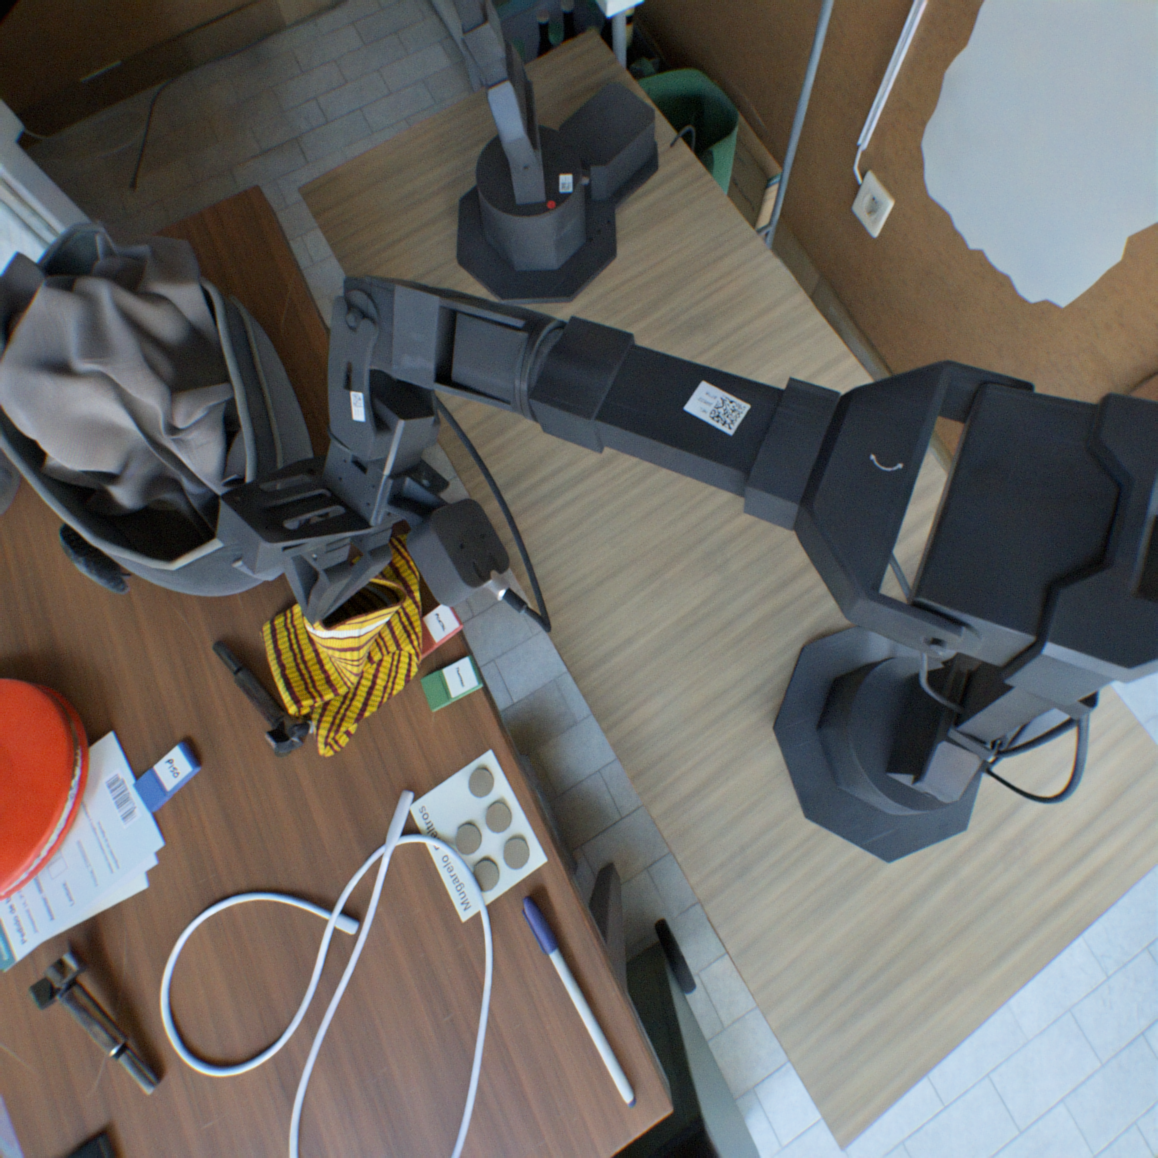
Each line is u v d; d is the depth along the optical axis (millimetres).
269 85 1667
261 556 308
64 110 1606
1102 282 865
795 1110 1063
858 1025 528
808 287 1457
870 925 547
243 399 459
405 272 727
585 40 817
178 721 501
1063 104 808
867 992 534
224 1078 437
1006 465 210
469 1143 426
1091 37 744
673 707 597
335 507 347
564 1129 428
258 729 499
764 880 557
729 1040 1091
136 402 440
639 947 1130
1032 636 189
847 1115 511
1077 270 889
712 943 1130
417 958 456
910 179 1078
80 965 441
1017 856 560
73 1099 434
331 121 1632
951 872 557
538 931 449
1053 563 195
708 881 558
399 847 475
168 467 482
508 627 1282
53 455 424
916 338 1233
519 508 650
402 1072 437
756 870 559
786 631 614
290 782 488
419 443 339
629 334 265
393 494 340
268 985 452
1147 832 564
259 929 462
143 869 472
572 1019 445
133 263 463
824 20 983
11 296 467
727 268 723
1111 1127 1050
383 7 1736
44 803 454
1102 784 575
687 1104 588
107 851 474
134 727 500
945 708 418
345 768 490
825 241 1348
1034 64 818
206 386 483
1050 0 765
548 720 1234
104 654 515
